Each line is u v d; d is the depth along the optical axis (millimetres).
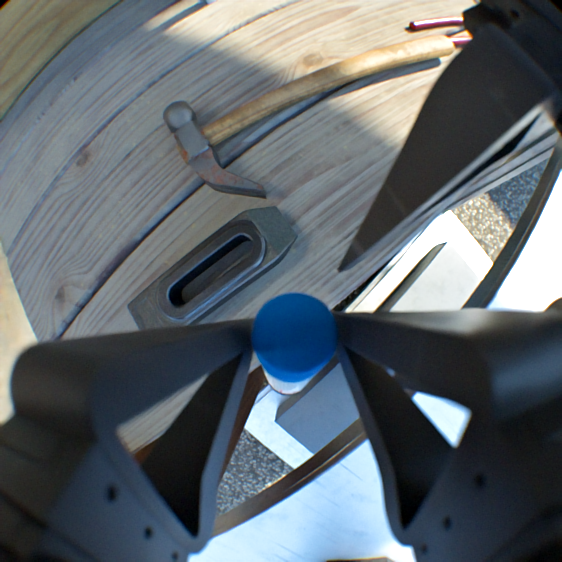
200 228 226
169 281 200
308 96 204
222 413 62
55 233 240
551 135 291
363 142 215
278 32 222
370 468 237
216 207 225
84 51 248
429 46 181
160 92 232
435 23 197
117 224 232
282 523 243
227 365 78
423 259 866
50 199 242
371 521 235
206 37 230
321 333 76
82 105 243
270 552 244
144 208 230
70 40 270
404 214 59
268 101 199
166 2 237
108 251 233
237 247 223
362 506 236
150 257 229
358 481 238
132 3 244
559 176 217
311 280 218
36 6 142
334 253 216
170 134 229
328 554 238
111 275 236
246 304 222
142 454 240
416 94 211
